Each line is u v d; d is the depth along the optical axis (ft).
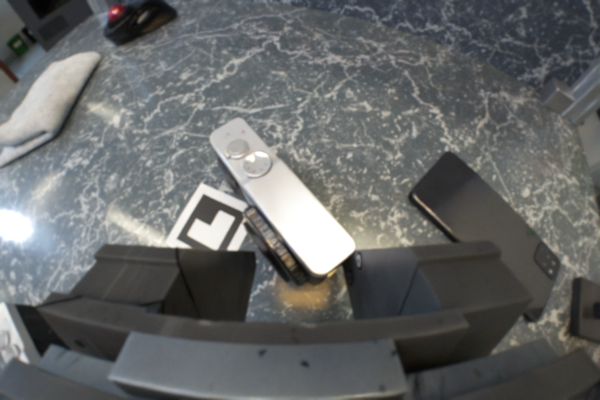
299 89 0.823
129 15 0.904
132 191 0.656
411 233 0.617
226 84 0.836
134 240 0.596
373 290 0.266
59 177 0.677
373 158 0.708
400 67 0.898
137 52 0.971
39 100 0.693
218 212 0.633
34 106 0.678
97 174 0.681
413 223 0.628
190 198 0.649
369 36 0.992
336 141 0.730
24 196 0.644
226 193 0.656
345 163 0.699
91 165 0.696
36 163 0.706
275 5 1.123
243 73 0.862
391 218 0.633
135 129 0.755
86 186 0.662
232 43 0.956
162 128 0.753
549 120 0.838
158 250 0.165
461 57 0.972
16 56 6.473
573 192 0.683
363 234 0.615
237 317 0.304
